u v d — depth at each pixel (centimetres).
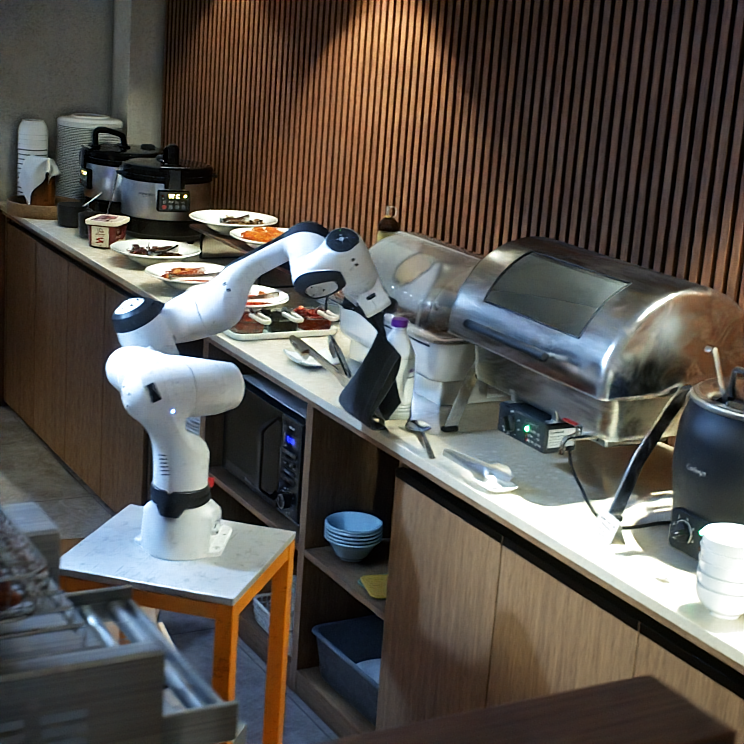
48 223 580.9
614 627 274.3
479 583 314.1
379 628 407.6
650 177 353.1
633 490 316.9
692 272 341.0
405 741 88.1
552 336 305.0
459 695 324.1
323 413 384.4
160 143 630.1
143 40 614.7
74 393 552.4
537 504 303.5
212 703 150.6
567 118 378.8
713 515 270.6
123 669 137.3
